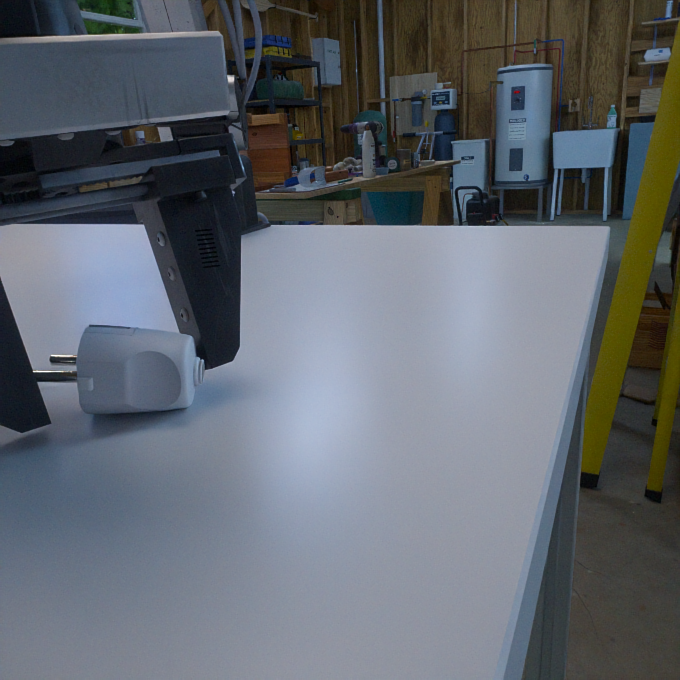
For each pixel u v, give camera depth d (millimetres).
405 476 196
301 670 127
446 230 661
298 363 300
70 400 272
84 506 191
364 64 7292
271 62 5877
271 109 5543
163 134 681
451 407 243
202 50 194
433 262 507
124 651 135
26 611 148
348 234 675
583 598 1324
